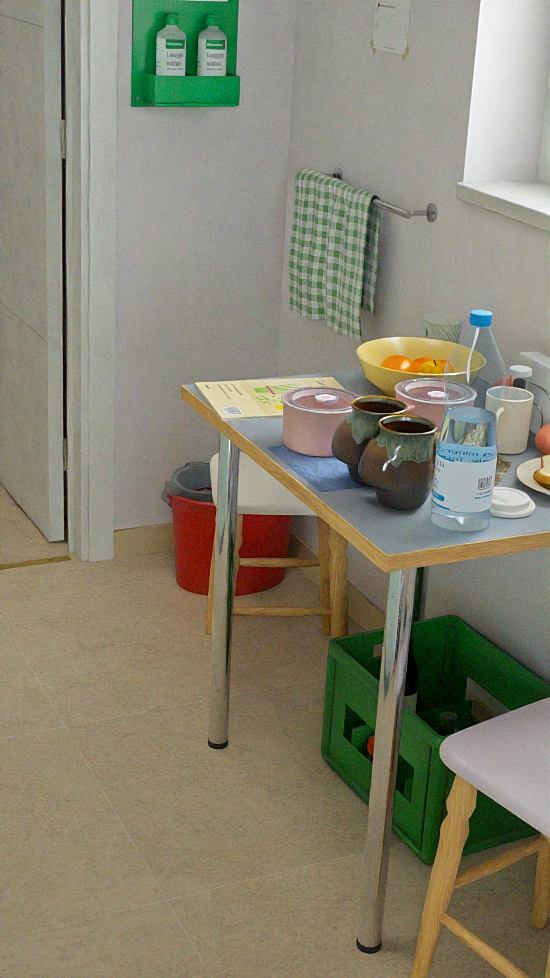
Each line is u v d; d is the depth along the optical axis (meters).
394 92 3.045
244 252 3.591
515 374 2.466
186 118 3.404
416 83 2.960
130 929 2.391
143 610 3.474
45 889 2.476
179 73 3.278
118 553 3.737
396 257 3.116
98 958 2.321
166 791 2.769
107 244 3.421
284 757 2.902
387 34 3.041
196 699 3.097
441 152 2.902
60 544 3.805
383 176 3.128
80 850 2.583
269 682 3.181
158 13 3.280
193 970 2.307
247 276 3.619
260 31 3.403
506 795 2.017
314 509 2.215
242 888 2.506
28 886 2.481
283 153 3.539
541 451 2.397
